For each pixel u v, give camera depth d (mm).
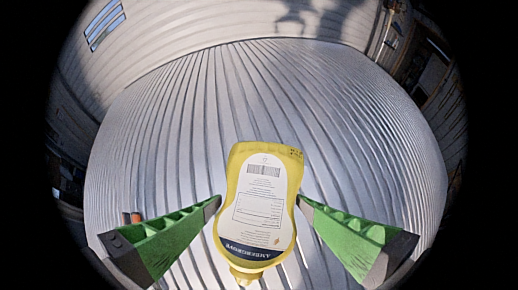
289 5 452
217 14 436
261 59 378
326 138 199
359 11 411
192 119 249
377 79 347
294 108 257
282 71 325
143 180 162
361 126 209
